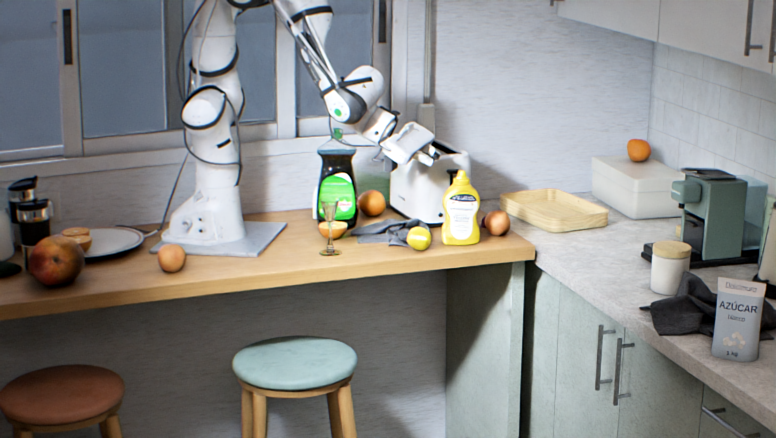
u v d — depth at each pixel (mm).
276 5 2806
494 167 3566
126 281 2711
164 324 3292
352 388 3635
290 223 3198
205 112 2789
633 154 3567
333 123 3344
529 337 3344
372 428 3718
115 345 3248
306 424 3611
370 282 3530
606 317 2907
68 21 2870
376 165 3399
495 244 3091
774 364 2473
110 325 3221
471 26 3362
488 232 3189
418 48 3319
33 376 2813
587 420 3080
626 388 2863
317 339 3131
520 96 3514
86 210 3071
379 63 3335
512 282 3179
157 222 3174
